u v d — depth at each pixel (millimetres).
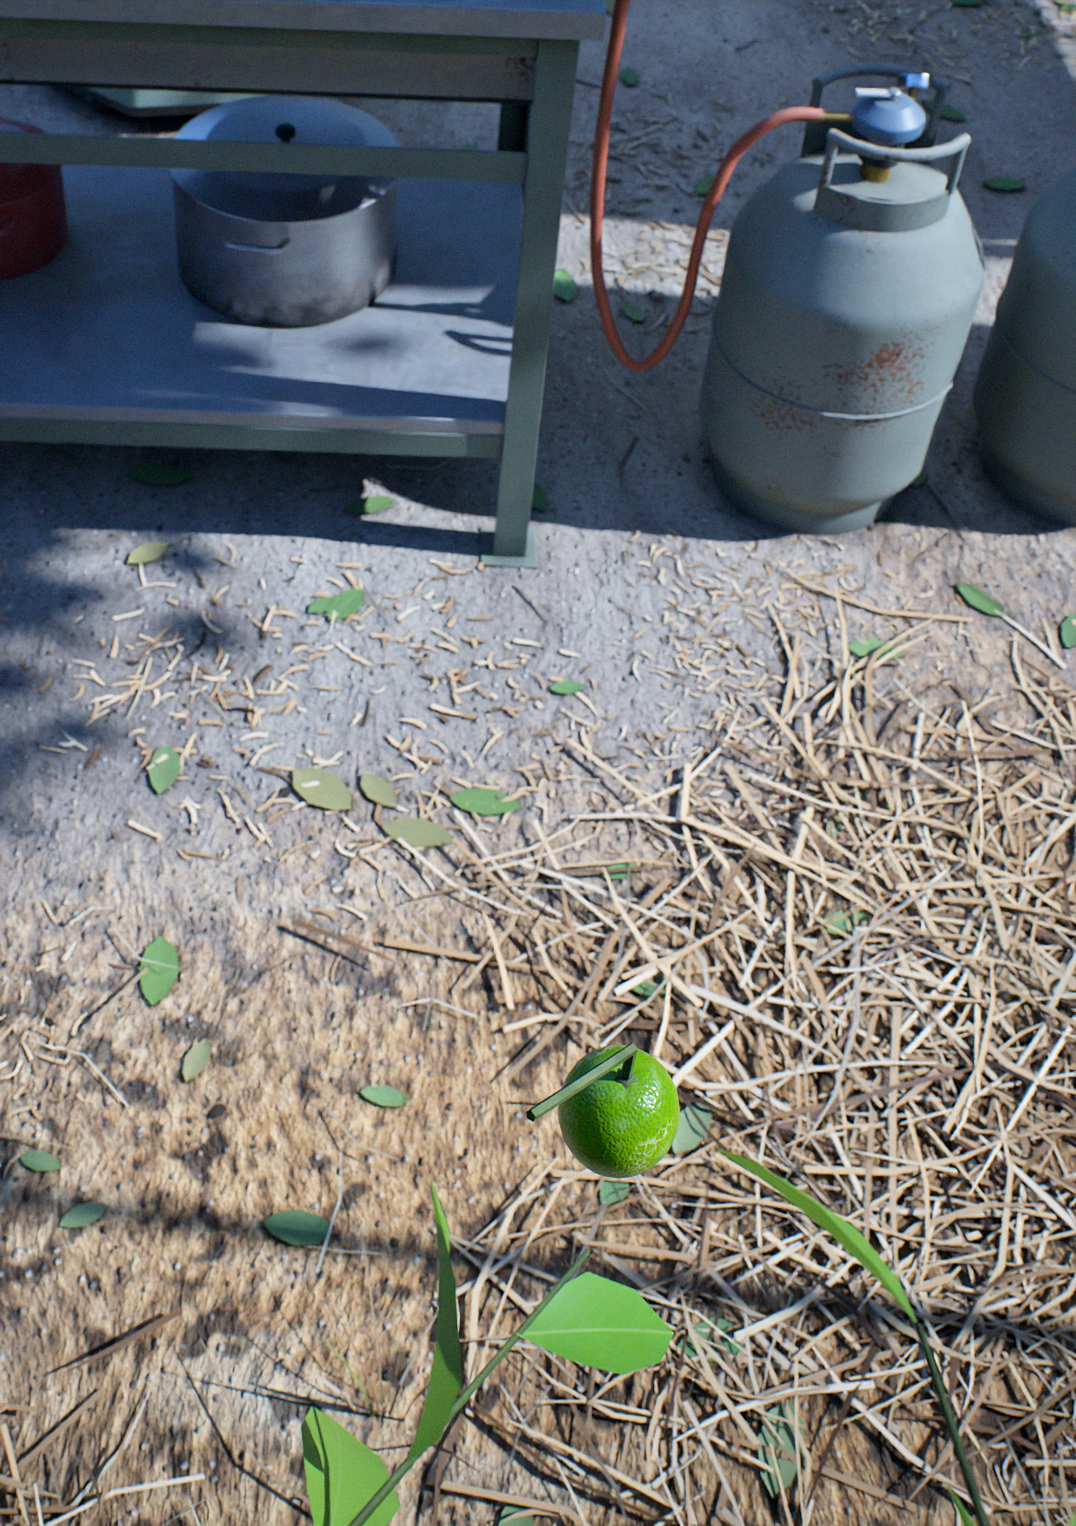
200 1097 1768
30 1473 1521
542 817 2024
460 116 3052
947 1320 1633
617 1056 731
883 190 2112
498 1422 1555
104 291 2317
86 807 2010
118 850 1971
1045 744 2117
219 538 2317
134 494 2368
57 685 2132
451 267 2381
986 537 2371
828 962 1904
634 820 2017
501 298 2337
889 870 1990
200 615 2222
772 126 2081
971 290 2138
